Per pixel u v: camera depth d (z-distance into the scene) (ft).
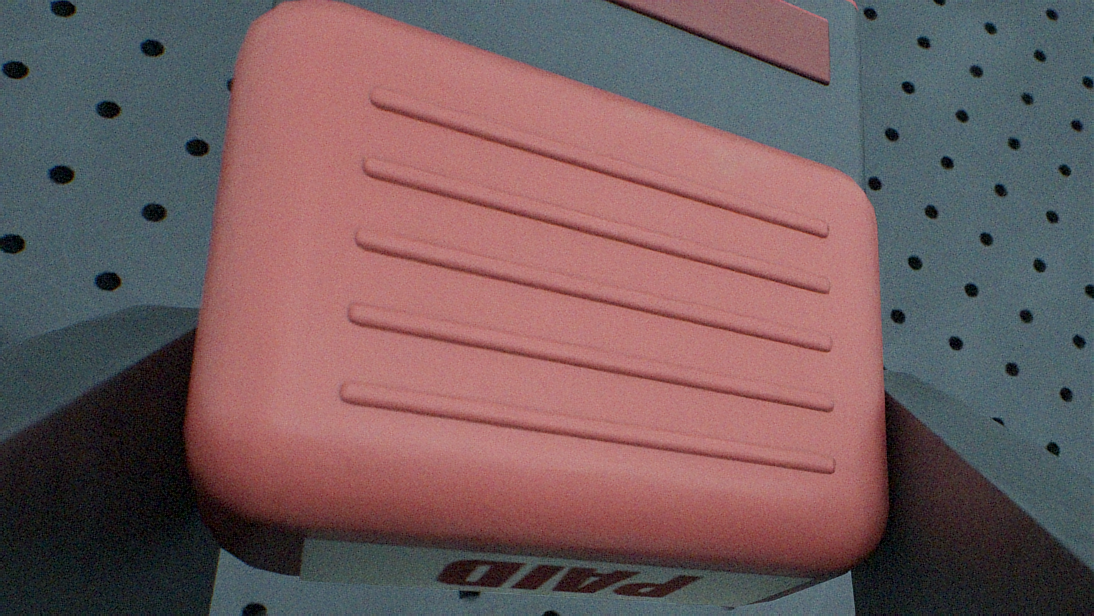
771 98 0.312
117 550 0.217
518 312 0.242
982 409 1.194
